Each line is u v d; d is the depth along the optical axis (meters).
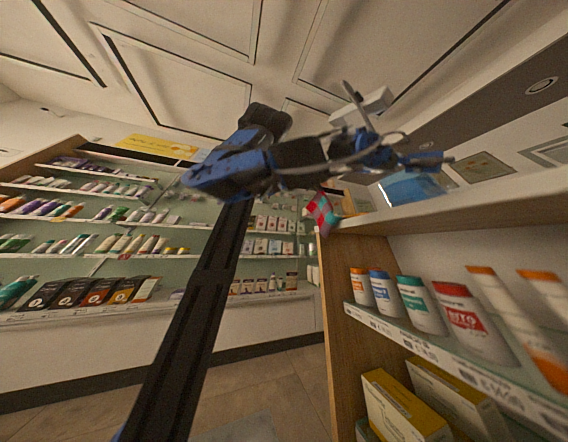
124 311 0.821
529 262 0.322
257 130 0.243
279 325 1.020
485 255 0.380
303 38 1.224
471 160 1.887
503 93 1.384
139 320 0.820
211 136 2.341
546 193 0.154
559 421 0.135
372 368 0.338
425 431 0.214
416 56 1.320
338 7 1.063
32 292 0.958
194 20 1.140
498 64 1.296
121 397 0.659
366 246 0.567
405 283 0.303
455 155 2.063
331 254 0.489
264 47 1.285
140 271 1.197
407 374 0.354
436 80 1.501
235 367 0.838
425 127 1.784
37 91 1.707
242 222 0.276
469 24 1.127
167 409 0.131
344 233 0.569
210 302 0.185
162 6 1.077
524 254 0.330
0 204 1.000
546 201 0.177
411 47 1.262
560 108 1.411
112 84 1.613
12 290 0.750
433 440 0.209
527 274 0.180
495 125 1.732
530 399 0.149
